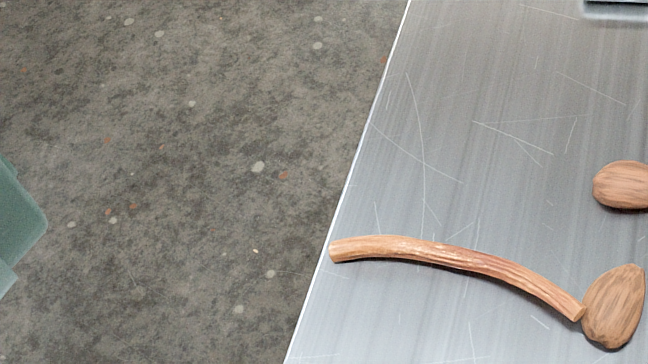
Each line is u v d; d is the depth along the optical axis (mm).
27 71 1662
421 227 252
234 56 1584
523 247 242
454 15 305
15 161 1516
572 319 218
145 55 1630
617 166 245
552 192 251
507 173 258
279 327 1216
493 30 297
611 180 242
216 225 1348
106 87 1593
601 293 221
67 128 1544
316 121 1447
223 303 1257
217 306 1255
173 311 1264
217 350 1210
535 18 297
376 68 1499
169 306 1270
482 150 266
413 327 232
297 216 1331
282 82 1519
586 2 297
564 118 268
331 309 240
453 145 269
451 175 262
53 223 1411
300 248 1293
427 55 295
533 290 226
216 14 1667
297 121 1455
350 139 1409
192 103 1527
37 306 1313
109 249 1356
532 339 224
